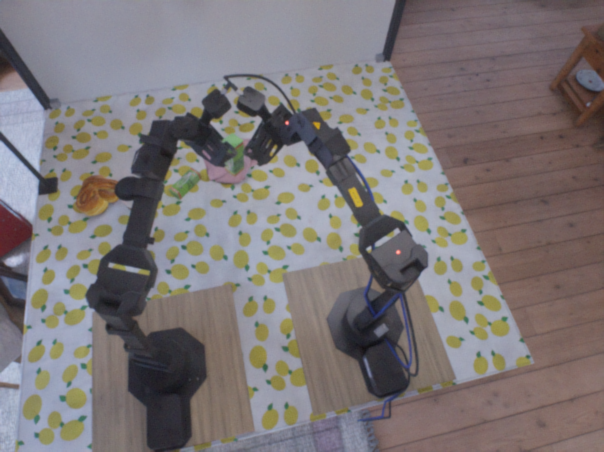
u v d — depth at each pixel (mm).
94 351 1061
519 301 1945
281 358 1080
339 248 1241
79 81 1433
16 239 1962
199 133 829
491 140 2426
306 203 1314
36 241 1221
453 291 1185
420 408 1704
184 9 1291
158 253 1215
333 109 1516
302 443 1623
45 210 1274
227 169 1018
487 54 2803
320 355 1074
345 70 1619
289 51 1531
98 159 1374
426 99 2573
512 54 2814
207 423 988
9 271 1653
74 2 1191
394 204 1323
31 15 1193
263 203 1310
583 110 2464
